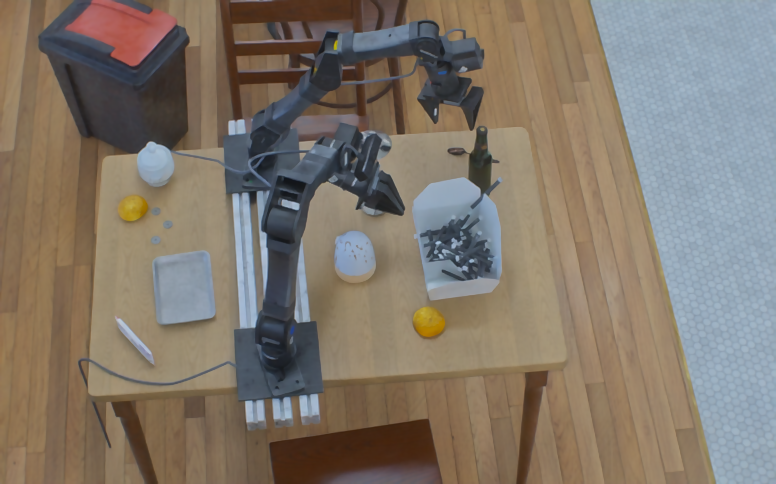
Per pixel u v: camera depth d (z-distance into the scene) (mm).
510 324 3177
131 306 3220
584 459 3805
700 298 4127
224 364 3054
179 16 4896
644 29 4828
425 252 3283
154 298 3233
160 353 3140
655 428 3861
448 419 3889
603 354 4013
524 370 3127
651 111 4589
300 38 4165
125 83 4096
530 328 3170
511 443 3840
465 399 3928
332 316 3197
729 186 4390
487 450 3828
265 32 4838
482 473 3785
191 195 3420
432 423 3882
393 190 3112
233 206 3346
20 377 3986
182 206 3400
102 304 3224
